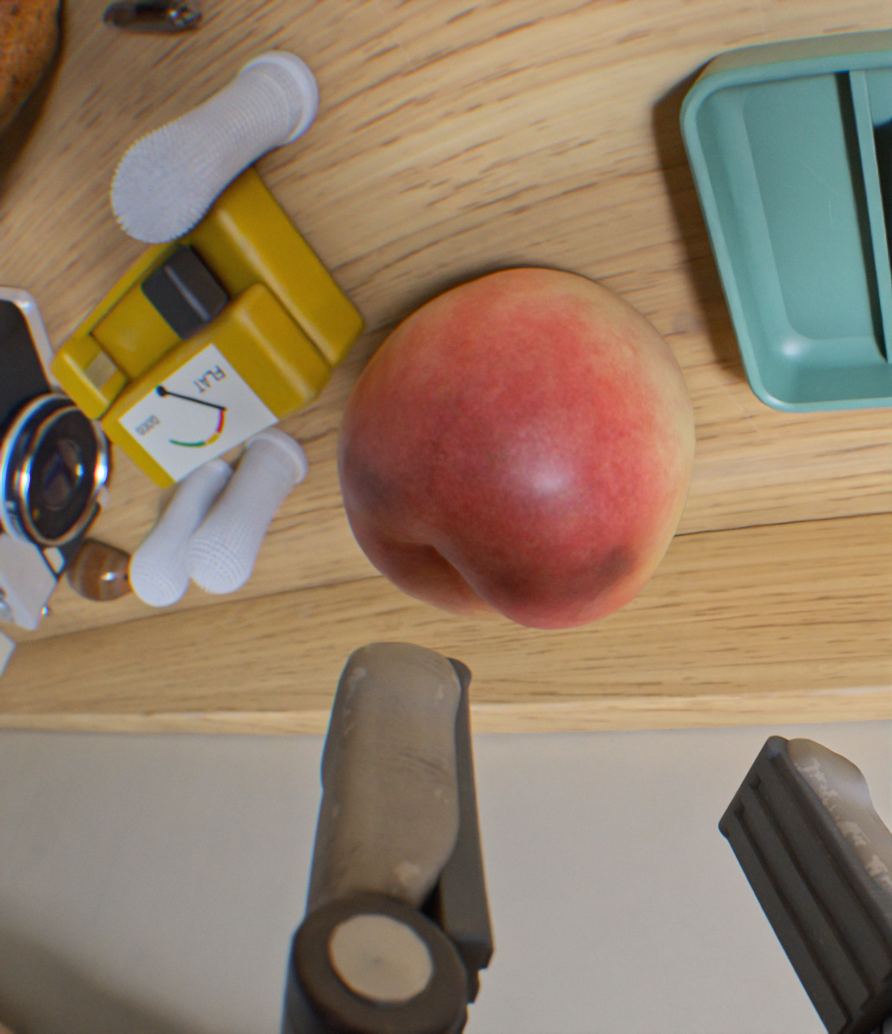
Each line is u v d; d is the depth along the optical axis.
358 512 0.142
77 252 0.147
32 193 0.125
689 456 0.165
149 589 0.197
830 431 0.210
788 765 0.095
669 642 0.223
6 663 0.355
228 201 0.131
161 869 0.241
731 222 0.148
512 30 0.121
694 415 0.208
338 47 0.118
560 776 0.227
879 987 0.075
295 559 0.269
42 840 0.271
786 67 0.113
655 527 0.159
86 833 0.264
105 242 0.147
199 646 0.284
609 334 0.144
